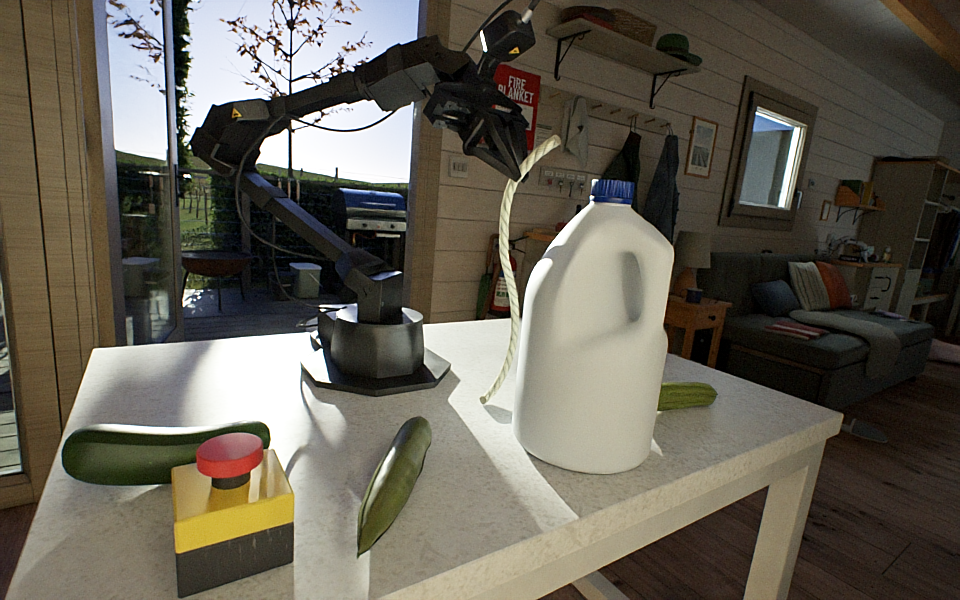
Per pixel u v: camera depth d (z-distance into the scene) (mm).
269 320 3724
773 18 3236
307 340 823
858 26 3393
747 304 3374
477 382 698
